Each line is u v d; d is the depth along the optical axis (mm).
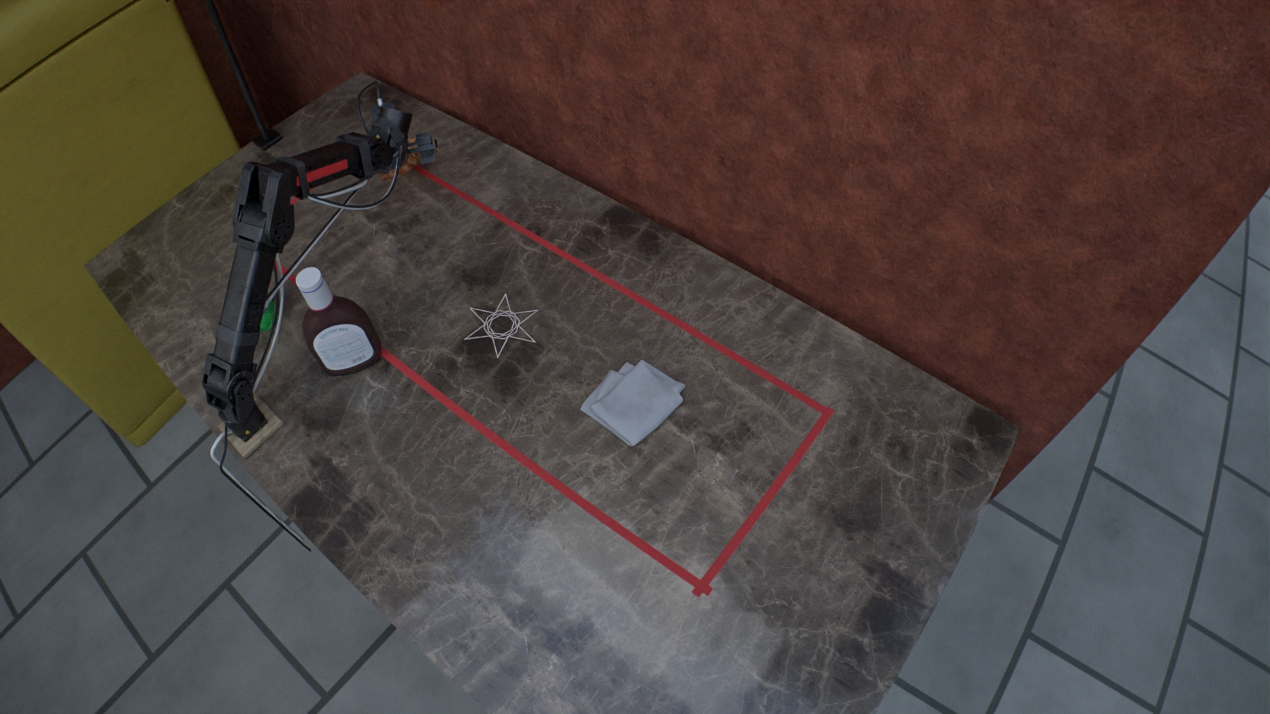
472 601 952
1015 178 878
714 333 1234
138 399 1864
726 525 1023
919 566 975
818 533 1012
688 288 1295
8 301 1378
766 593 959
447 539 1008
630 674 893
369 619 1665
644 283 1302
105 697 1481
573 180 1474
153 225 1422
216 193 1479
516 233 1381
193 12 2078
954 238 1013
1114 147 753
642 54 1165
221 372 1011
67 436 1956
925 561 979
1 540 1721
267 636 1622
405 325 1246
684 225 1413
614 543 1007
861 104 964
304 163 1029
